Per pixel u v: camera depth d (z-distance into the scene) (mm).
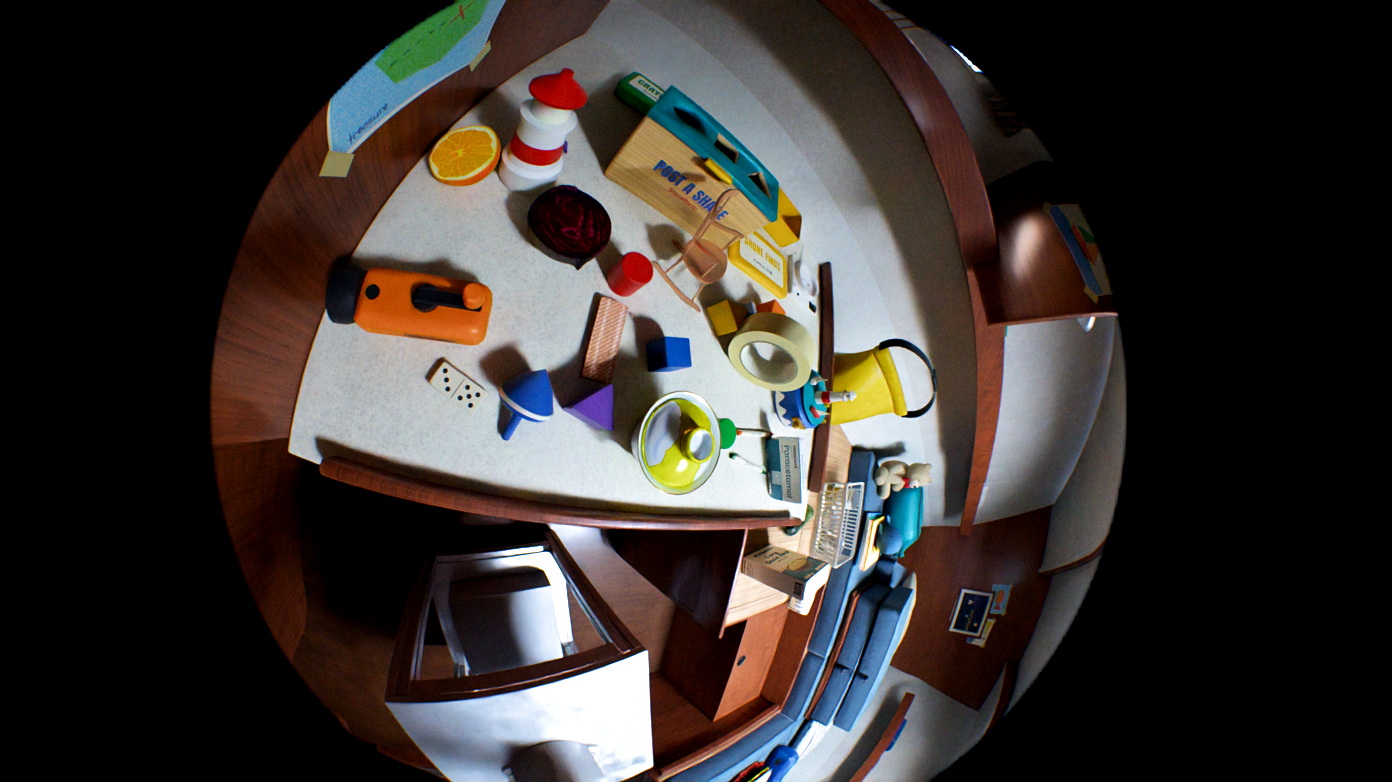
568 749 256
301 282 93
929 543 1454
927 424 893
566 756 240
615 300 301
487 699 229
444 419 201
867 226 497
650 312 327
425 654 582
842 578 952
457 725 189
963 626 1002
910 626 1313
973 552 1169
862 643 805
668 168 268
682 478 256
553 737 264
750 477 419
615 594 1043
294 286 87
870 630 813
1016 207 221
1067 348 359
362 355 159
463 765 160
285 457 350
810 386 430
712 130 250
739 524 366
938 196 354
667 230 347
